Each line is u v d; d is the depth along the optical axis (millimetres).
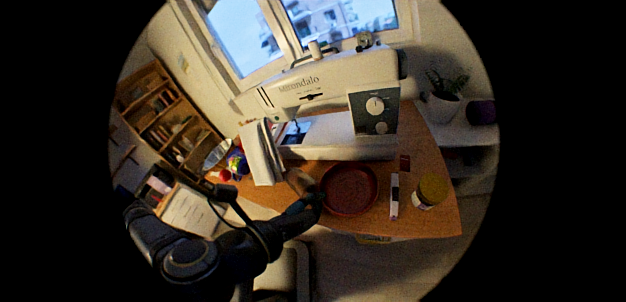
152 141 965
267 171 398
